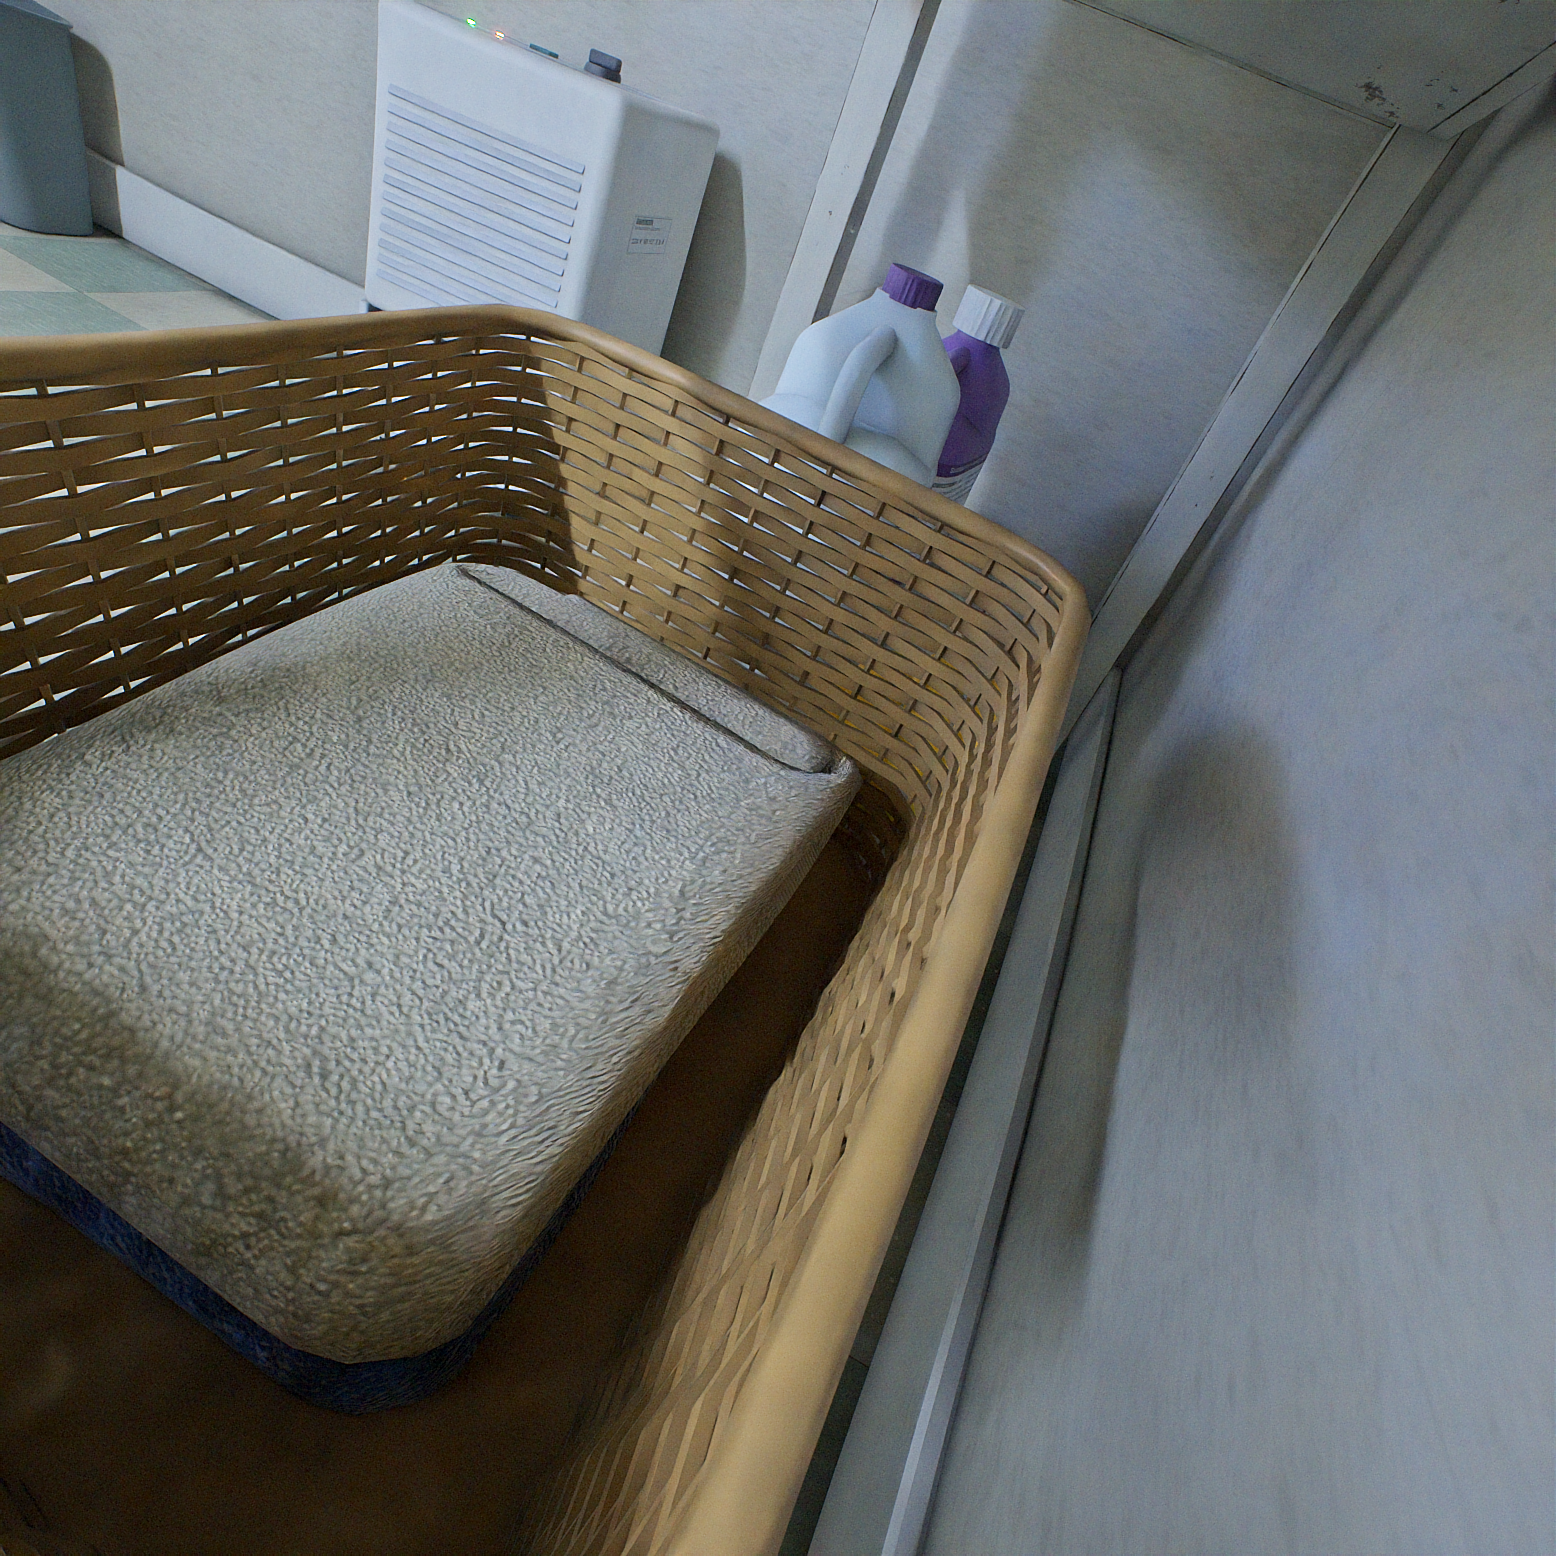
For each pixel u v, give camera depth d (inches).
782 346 39.36
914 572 18.10
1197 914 19.36
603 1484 7.17
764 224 43.34
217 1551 8.93
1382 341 28.85
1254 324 37.01
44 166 53.83
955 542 17.57
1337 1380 8.54
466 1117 8.92
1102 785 37.10
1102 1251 14.82
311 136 50.76
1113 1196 15.65
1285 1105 12.10
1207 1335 10.84
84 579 32.08
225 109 52.24
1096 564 45.26
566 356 18.92
